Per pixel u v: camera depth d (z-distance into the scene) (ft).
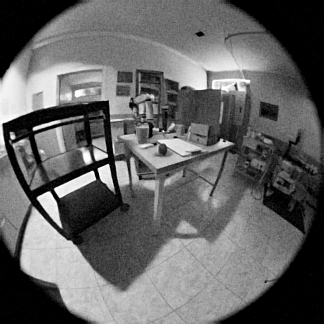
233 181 4.715
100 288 0.811
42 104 3.267
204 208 3.310
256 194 3.406
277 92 3.058
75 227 1.760
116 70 5.273
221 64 5.671
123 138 2.641
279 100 3.215
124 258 1.734
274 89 3.227
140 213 3.210
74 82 8.158
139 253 1.919
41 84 2.567
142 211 3.296
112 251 1.858
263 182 4.168
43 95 3.065
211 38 2.800
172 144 2.122
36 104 2.927
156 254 1.912
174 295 0.837
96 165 1.932
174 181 4.974
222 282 0.828
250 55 2.414
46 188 1.061
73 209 2.265
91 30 2.216
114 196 3.075
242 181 4.616
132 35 3.940
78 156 2.216
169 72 7.327
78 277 0.849
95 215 2.282
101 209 2.516
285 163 2.005
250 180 4.598
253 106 6.225
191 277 1.220
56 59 2.323
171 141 2.356
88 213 2.287
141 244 2.175
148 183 4.804
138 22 2.230
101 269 1.302
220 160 7.441
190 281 1.123
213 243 1.988
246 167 4.996
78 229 1.725
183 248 2.028
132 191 3.794
